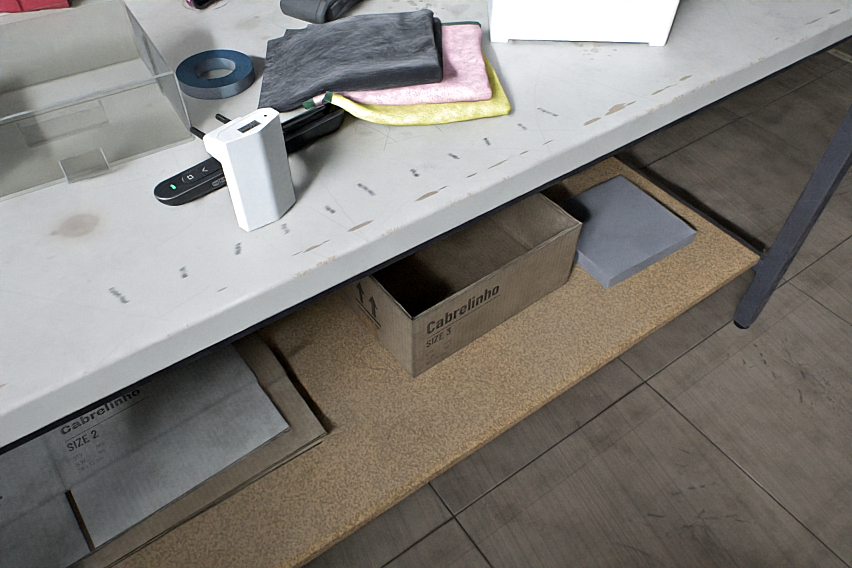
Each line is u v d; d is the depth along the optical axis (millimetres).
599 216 1211
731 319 1329
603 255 1142
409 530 1030
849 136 969
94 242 394
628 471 1100
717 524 1040
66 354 337
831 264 1437
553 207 1063
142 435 900
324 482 883
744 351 1273
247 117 368
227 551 820
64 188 428
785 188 1615
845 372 1242
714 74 534
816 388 1216
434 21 547
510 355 1030
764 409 1185
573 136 473
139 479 857
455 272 1145
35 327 349
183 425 912
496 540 1019
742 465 1109
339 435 932
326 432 935
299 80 494
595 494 1072
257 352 1009
